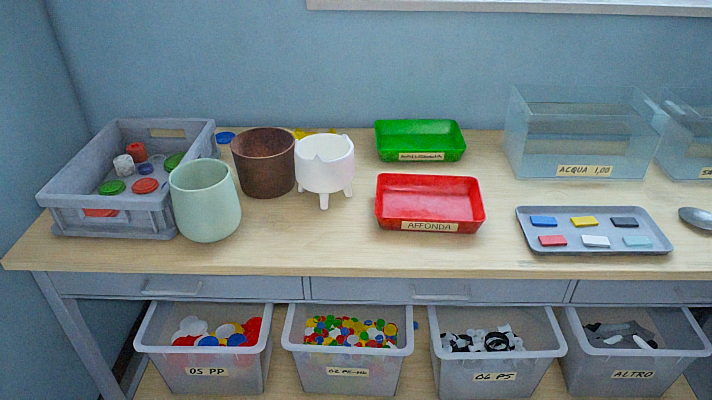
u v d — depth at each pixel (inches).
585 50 55.66
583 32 54.43
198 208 39.85
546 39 55.02
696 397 60.44
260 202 48.41
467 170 53.31
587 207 46.64
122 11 53.98
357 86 58.95
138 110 61.38
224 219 41.48
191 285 44.24
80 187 46.74
